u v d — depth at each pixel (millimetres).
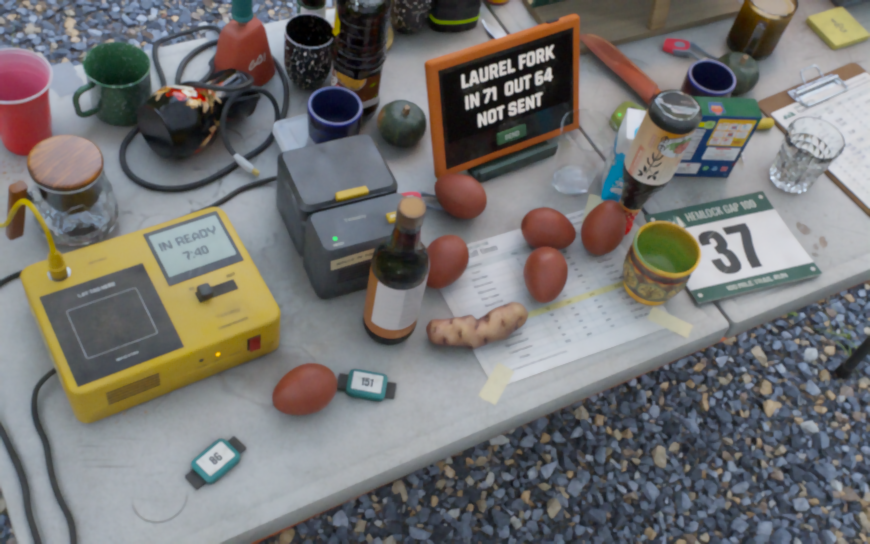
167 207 1389
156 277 1232
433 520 1967
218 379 1248
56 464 1160
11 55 1359
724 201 1533
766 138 1627
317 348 1292
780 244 1496
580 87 1640
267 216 1403
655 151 1313
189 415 1215
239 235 1378
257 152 1460
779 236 1506
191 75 1538
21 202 1188
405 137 1481
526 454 2080
